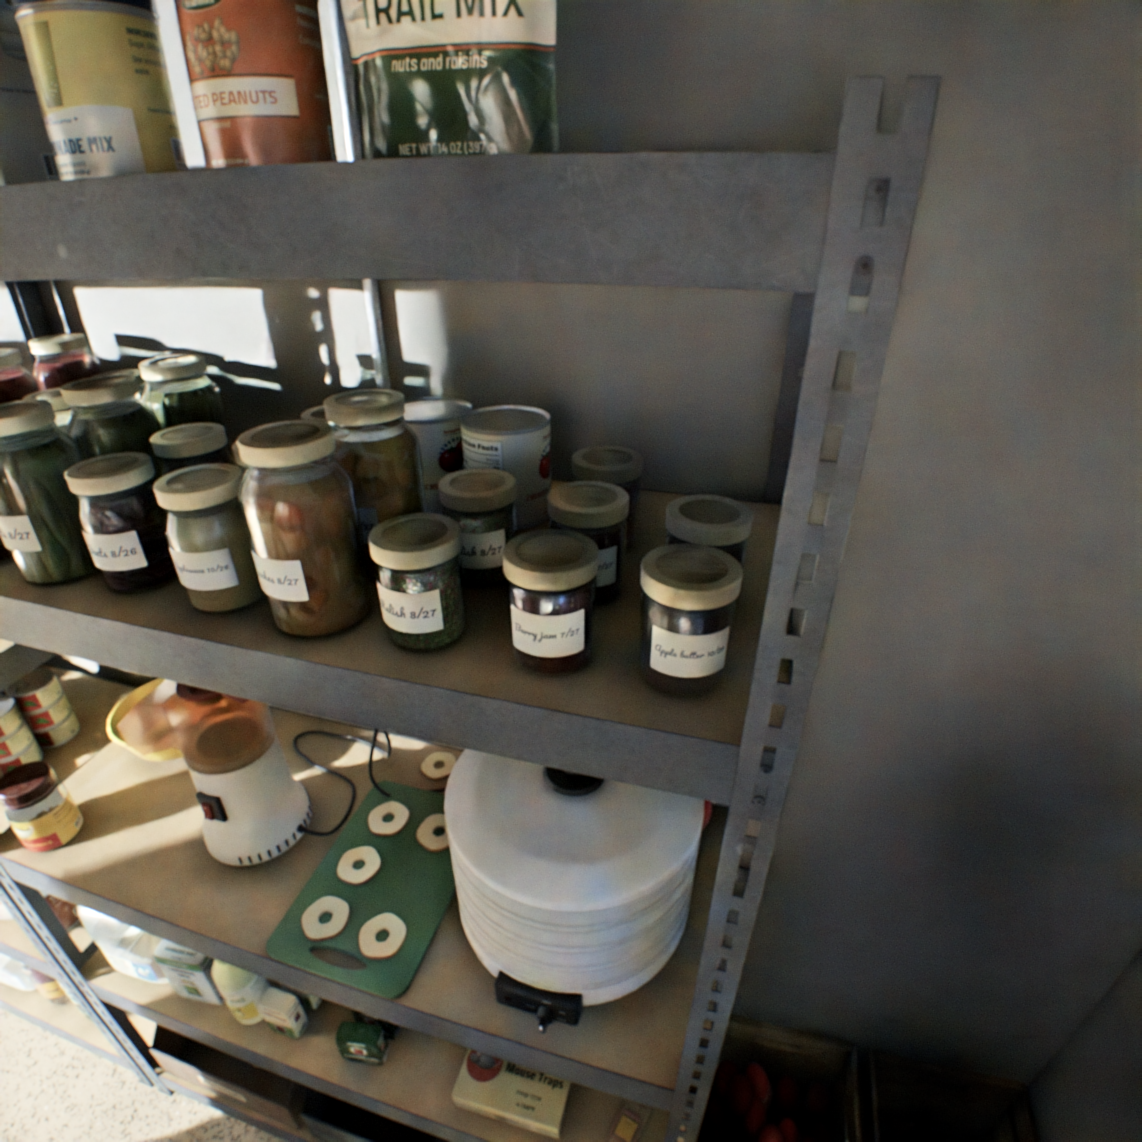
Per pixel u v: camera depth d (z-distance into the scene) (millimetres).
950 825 1033
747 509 577
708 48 646
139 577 639
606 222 328
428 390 920
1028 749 928
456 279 363
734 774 481
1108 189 608
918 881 1109
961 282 683
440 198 344
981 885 1076
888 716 968
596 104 697
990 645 870
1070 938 1079
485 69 384
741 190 305
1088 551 776
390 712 554
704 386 813
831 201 295
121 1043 1367
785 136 665
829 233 301
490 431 713
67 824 1029
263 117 438
